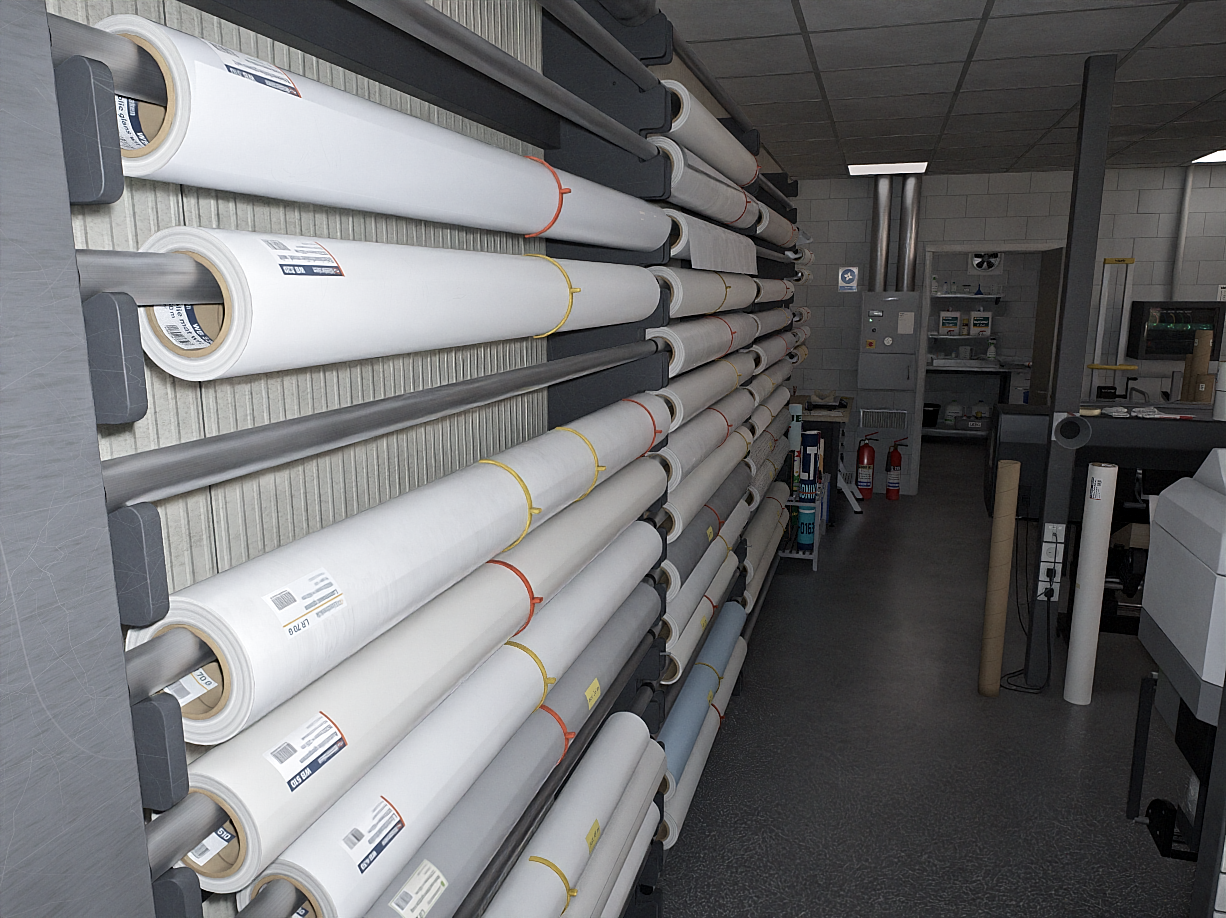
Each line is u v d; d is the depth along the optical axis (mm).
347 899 891
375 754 932
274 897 860
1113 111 4569
